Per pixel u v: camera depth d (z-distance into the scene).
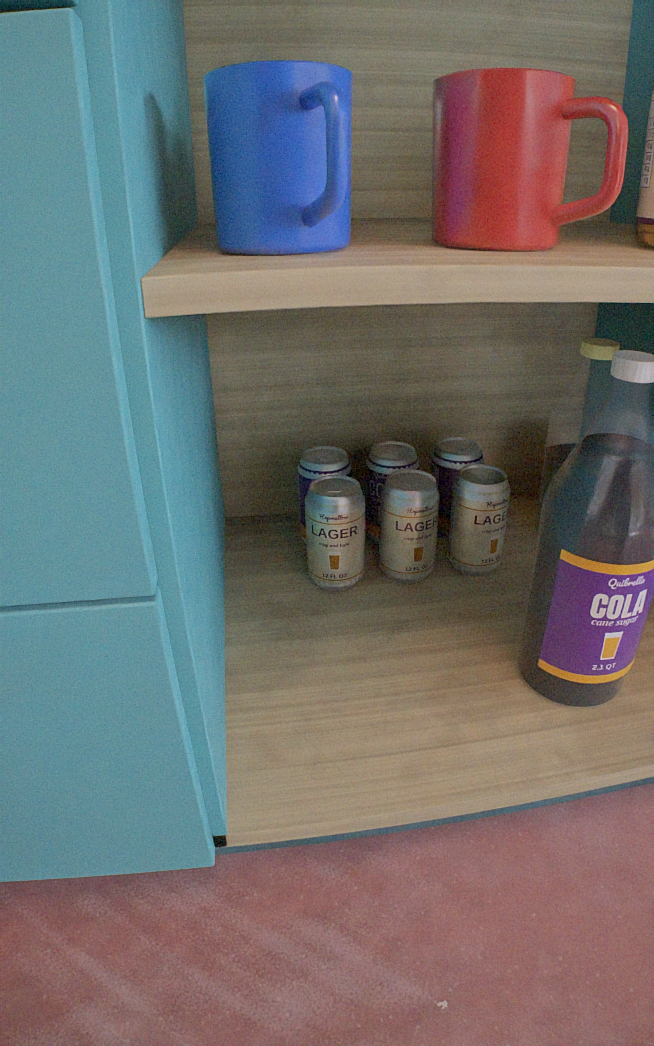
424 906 0.482
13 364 0.249
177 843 0.407
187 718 0.376
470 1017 0.403
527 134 0.305
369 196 0.701
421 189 0.705
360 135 0.668
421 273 0.278
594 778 0.471
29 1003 0.409
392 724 0.532
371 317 0.768
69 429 0.265
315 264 0.283
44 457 0.269
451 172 0.330
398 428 0.843
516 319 0.794
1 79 0.201
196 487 0.470
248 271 0.268
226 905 0.485
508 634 0.634
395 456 0.752
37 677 0.325
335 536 0.668
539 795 0.470
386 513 0.686
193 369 0.517
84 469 0.275
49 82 0.204
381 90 0.649
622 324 0.751
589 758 0.487
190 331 0.509
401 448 0.774
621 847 0.518
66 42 0.199
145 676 0.334
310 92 0.273
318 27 0.611
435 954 0.446
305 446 0.836
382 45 0.627
